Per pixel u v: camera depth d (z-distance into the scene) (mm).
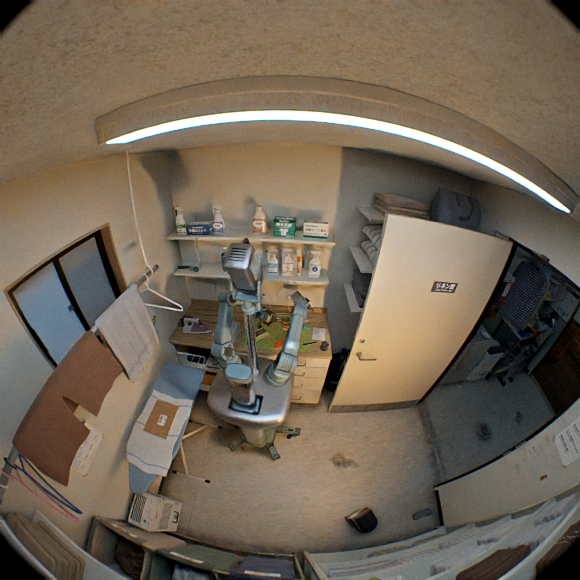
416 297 1180
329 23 93
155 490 1009
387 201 1178
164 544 486
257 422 1015
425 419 1808
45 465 201
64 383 415
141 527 547
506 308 1746
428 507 956
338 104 253
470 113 201
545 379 1763
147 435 939
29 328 473
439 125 246
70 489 337
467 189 1333
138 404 1138
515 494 366
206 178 1452
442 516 819
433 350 1435
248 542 841
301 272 1737
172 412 1115
